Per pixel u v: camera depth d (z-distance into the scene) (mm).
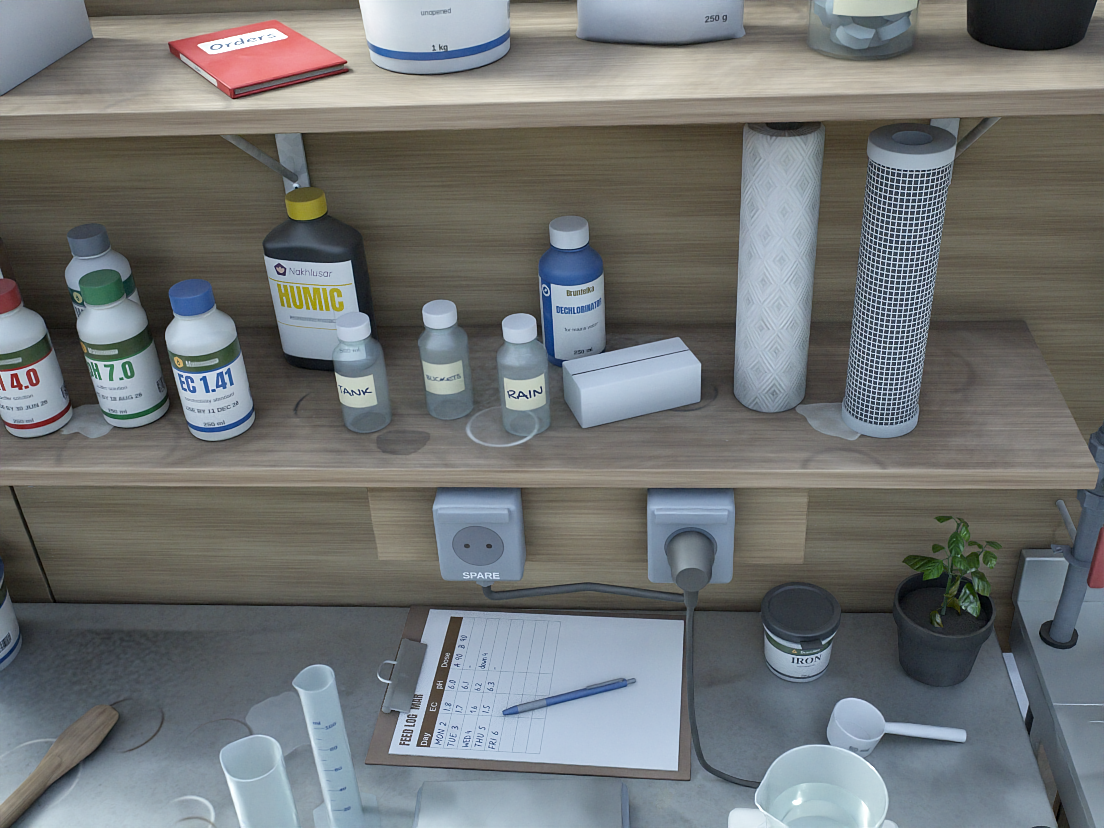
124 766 1239
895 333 957
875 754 1203
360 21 1003
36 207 1169
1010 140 1063
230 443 1054
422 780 1205
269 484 1030
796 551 1066
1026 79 811
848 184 1097
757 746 1219
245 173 1133
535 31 956
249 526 1376
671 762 1202
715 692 1281
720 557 1028
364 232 1159
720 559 1029
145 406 1072
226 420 1045
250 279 1196
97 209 1165
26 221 1178
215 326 1010
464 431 1051
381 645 1364
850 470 979
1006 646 1395
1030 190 1088
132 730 1279
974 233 1114
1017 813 1138
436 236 1155
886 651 1317
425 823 1114
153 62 940
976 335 1139
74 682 1341
